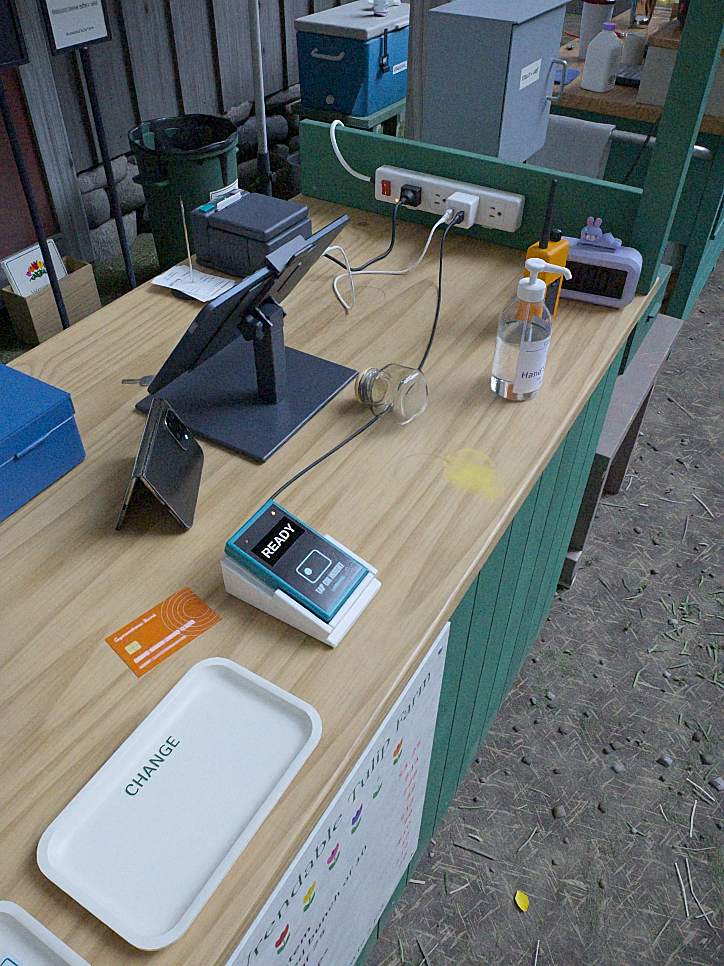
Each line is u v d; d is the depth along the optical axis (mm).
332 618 631
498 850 1375
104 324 1022
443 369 948
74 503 761
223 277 1125
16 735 571
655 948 1252
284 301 1073
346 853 746
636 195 1059
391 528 740
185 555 711
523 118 1431
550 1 1375
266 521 662
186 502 740
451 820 1416
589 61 1873
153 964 457
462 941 1261
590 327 1029
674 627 1755
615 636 1735
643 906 1302
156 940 455
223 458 816
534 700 1606
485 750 1523
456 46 1309
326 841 658
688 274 2047
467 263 1167
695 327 2774
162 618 656
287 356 950
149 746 562
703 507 2058
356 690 605
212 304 676
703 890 1322
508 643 1276
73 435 779
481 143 1390
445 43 1316
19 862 501
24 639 637
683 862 1358
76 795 523
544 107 1511
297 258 736
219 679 606
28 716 583
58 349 975
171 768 550
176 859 502
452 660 888
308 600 627
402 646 637
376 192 1243
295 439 841
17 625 648
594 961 1238
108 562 703
